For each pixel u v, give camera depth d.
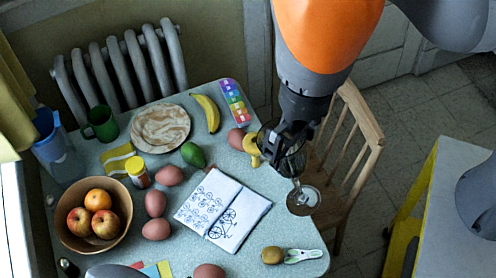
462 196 1.113
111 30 1.422
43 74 1.433
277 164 0.679
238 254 1.105
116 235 1.104
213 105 1.338
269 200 1.190
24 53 1.330
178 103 1.391
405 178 2.056
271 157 0.644
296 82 0.543
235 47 1.731
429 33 0.514
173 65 1.424
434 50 2.289
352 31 0.454
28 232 1.039
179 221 1.162
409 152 2.138
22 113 0.957
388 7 1.915
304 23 0.451
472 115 2.257
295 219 1.155
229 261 1.095
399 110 2.289
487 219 1.048
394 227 1.696
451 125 2.223
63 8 1.253
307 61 0.502
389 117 2.265
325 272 1.071
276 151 0.625
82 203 1.173
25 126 0.982
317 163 1.593
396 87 2.381
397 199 1.995
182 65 1.427
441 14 0.475
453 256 1.056
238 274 1.075
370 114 1.182
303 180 1.556
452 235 1.090
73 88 1.384
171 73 1.616
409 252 1.550
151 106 1.366
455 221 1.112
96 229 1.069
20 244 0.914
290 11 0.457
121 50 1.340
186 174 1.244
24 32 1.270
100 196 1.116
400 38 2.151
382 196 2.008
